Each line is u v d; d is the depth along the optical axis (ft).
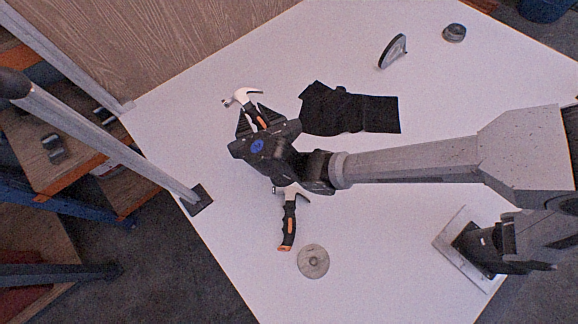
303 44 2.576
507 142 0.688
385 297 1.596
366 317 1.553
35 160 2.886
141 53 2.067
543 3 5.987
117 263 4.111
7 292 2.901
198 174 1.982
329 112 2.103
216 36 2.431
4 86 0.657
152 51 2.116
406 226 1.780
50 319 3.817
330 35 2.624
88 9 1.650
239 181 1.950
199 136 2.131
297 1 2.829
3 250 3.188
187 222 4.390
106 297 3.923
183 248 4.206
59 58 1.651
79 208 3.312
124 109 2.212
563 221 0.898
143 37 1.992
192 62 2.451
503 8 6.601
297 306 1.584
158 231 4.334
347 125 2.112
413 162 0.855
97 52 1.852
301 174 1.250
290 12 2.792
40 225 3.773
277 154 1.090
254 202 1.876
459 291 1.604
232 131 2.146
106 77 2.014
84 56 1.815
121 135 3.009
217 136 2.128
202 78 2.407
